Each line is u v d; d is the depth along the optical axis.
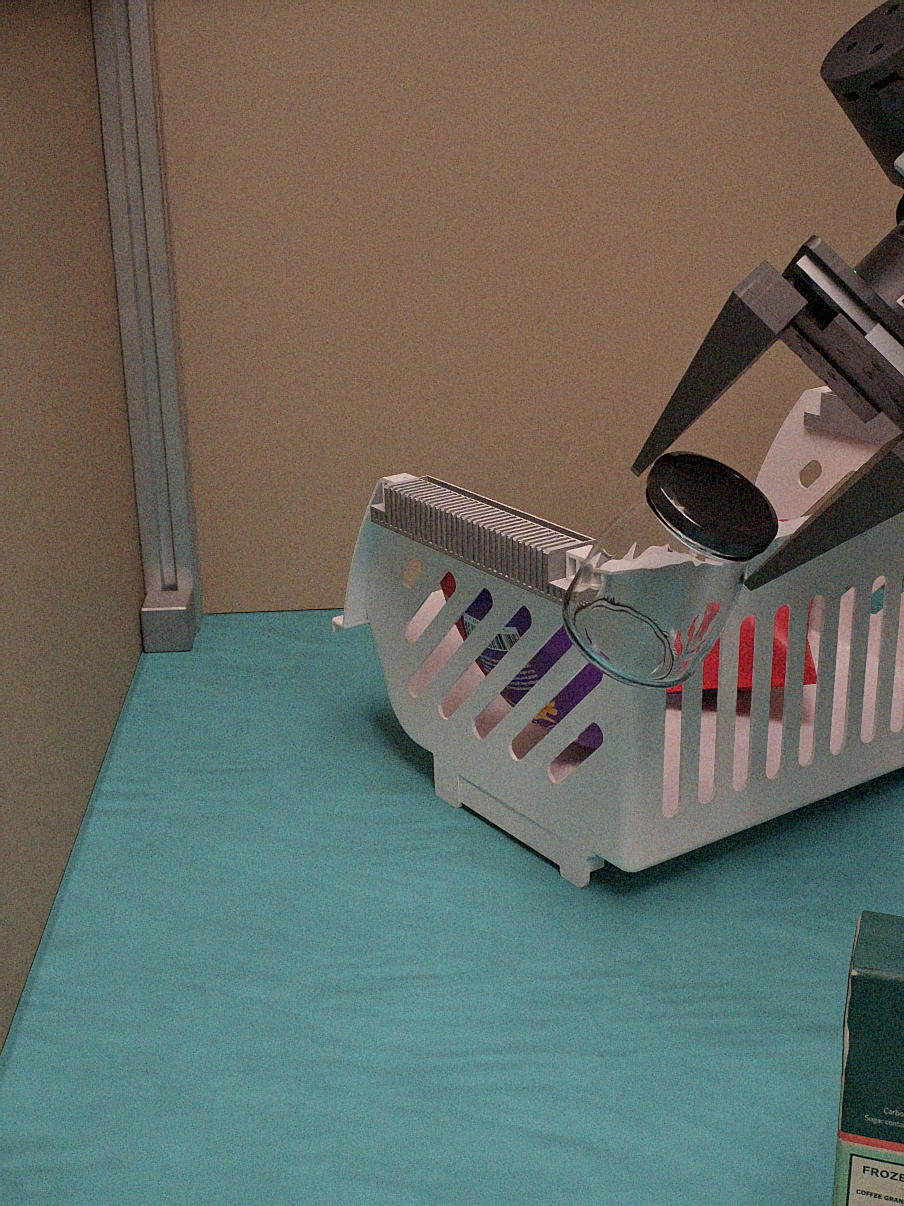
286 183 1.206
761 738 0.888
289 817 0.989
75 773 0.976
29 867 0.847
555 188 1.216
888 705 0.943
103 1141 0.709
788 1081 0.736
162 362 1.208
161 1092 0.741
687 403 0.687
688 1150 0.694
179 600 1.246
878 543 0.896
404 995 0.809
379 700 1.150
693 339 1.259
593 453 1.287
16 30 0.889
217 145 1.194
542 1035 0.775
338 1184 0.680
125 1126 0.719
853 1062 0.517
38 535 0.902
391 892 0.903
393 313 1.243
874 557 0.898
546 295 1.243
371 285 1.235
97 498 1.086
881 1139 0.523
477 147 1.203
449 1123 0.716
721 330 0.666
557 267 1.236
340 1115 0.723
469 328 1.249
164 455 1.241
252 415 1.265
